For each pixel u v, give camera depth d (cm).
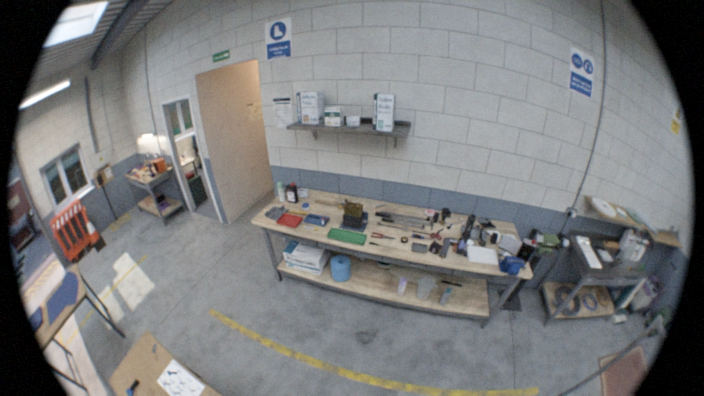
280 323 197.7
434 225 188.4
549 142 141.0
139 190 384.1
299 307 215.5
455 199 197.5
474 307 182.0
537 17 94.3
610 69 78.1
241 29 172.5
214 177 290.9
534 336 159.8
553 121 131.6
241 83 297.9
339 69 172.2
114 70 236.8
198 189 376.5
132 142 343.5
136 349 80.5
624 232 125.0
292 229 184.5
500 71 131.8
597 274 114.1
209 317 192.2
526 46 112.5
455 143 173.3
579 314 145.0
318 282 220.0
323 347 178.4
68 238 178.4
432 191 201.5
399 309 213.6
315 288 237.7
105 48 141.4
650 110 61.6
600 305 140.7
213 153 280.4
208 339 170.1
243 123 325.5
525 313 187.1
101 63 195.1
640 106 70.1
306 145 219.1
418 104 167.8
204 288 224.1
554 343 143.7
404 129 167.9
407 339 183.8
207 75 234.1
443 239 172.4
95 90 207.9
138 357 76.3
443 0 117.9
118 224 312.7
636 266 98.4
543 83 121.1
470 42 129.2
